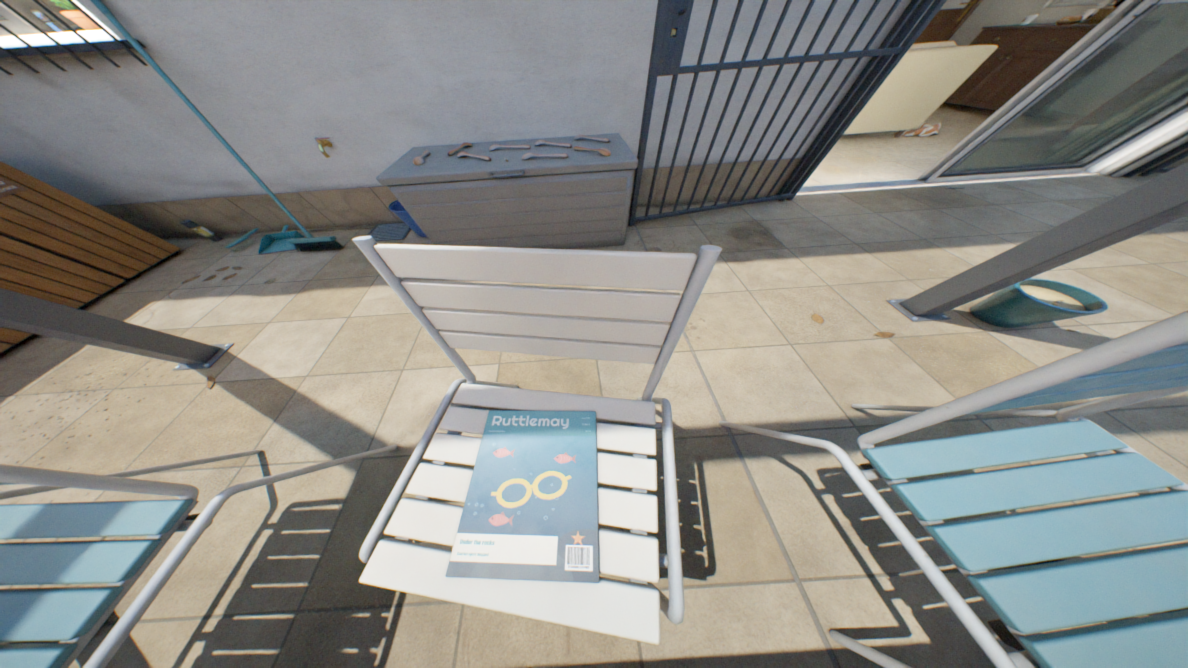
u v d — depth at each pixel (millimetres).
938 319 1107
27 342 1283
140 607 367
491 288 327
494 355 1096
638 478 424
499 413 505
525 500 408
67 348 1243
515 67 1220
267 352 1167
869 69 1198
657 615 324
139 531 408
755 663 538
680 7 876
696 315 1194
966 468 413
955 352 1003
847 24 1156
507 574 352
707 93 1354
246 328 1277
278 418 952
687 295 293
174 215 1802
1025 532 359
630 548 367
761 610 586
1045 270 843
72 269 1402
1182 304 1105
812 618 575
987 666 523
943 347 1020
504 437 474
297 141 1444
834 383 941
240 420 954
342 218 1902
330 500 770
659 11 875
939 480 404
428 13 1058
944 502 385
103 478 369
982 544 353
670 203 1950
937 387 913
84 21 1083
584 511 395
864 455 448
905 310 1148
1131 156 1848
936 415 345
